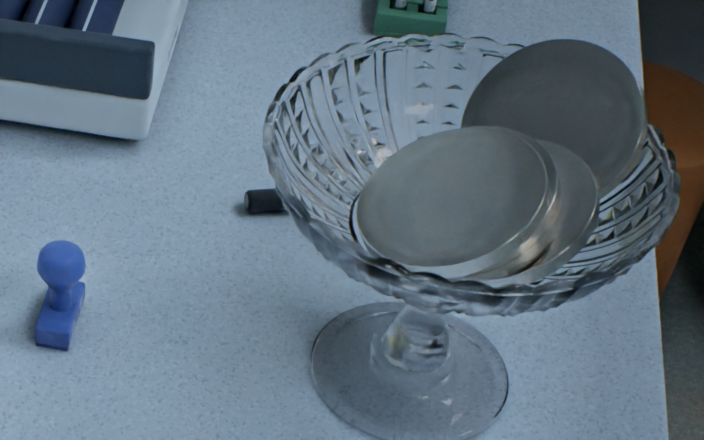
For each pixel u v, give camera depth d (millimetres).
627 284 968
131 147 1047
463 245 758
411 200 791
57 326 898
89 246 974
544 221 765
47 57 999
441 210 778
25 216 992
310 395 890
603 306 953
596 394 900
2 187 1012
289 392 891
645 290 965
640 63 1142
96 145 1047
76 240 978
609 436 877
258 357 910
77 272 879
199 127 1066
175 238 983
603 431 879
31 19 1012
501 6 1189
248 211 999
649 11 2409
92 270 958
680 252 2137
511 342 928
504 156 784
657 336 936
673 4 2392
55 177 1021
